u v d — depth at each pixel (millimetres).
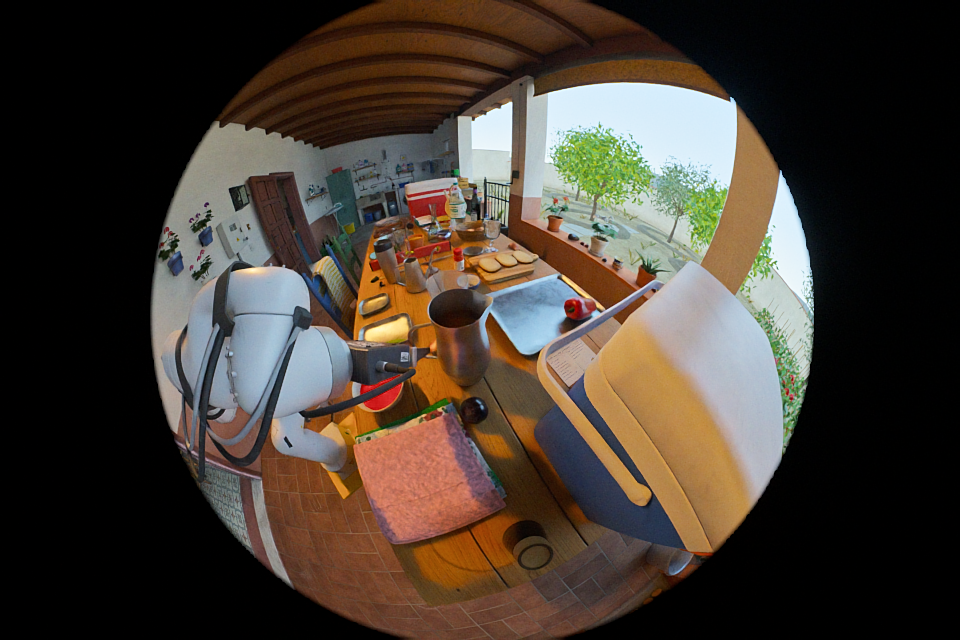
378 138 3230
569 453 203
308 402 92
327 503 465
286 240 1575
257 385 51
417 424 334
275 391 59
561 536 161
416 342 520
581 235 3354
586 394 151
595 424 142
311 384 95
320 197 2857
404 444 294
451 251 948
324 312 1719
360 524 437
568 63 413
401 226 1373
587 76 431
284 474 471
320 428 837
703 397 51
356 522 439
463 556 142
